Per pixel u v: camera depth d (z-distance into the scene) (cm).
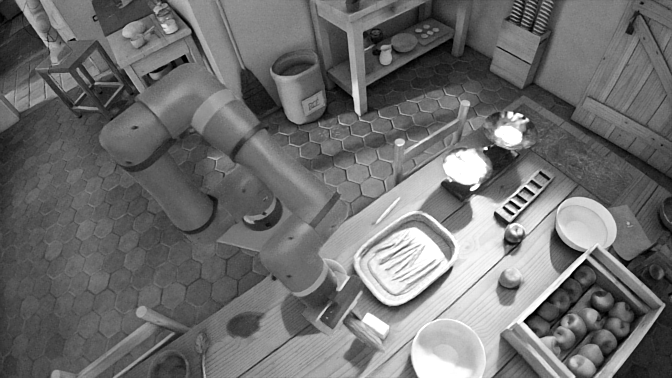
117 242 219.7
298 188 75.3
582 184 122.2
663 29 155.6
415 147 131.4
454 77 278.9
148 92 70.8
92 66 364.5
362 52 221.2
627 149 215.8
